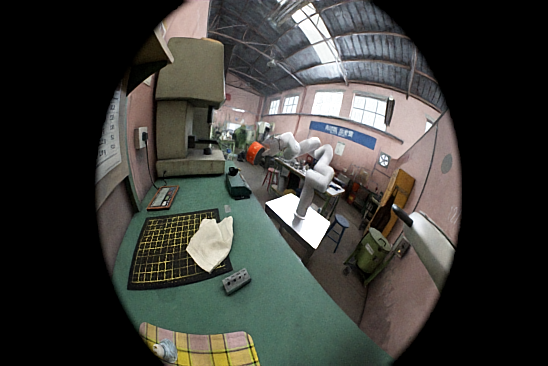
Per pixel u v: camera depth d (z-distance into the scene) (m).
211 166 0.592
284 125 6.965
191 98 0.334
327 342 0.109
